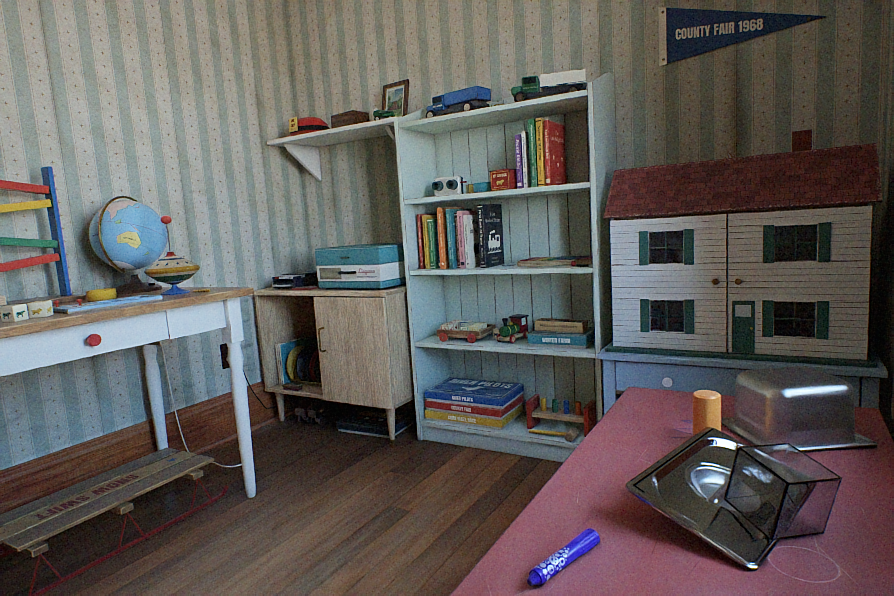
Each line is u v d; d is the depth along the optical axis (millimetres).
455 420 2367
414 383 2417
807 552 641
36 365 1434
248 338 2717
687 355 1753
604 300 2017
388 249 2363
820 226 1551
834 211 1533
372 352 2349
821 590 578
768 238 1618
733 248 1670
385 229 2770
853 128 1791
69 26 2025
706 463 799
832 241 1544
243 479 2170
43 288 1964
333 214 2924
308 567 1574
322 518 1836
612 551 667
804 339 1612
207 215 2516
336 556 1617
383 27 2610
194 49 2451
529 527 731
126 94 2202
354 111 2517
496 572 642
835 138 1818
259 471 2234
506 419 2298
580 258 2091
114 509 1733
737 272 1674
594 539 669
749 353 1697
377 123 2391
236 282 2653
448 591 1431
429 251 2352
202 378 2505
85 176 2077
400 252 2432
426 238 2341
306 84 2889
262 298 2704
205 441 2499
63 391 2023
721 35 1933
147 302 1677
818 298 1581
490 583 623
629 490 707
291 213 2942
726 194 1692
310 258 3050
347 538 1708
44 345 1449
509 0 2292
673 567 630
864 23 1740
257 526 1813
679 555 651
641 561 645
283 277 2654
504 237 2402
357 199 2831
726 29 1923
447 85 2488
